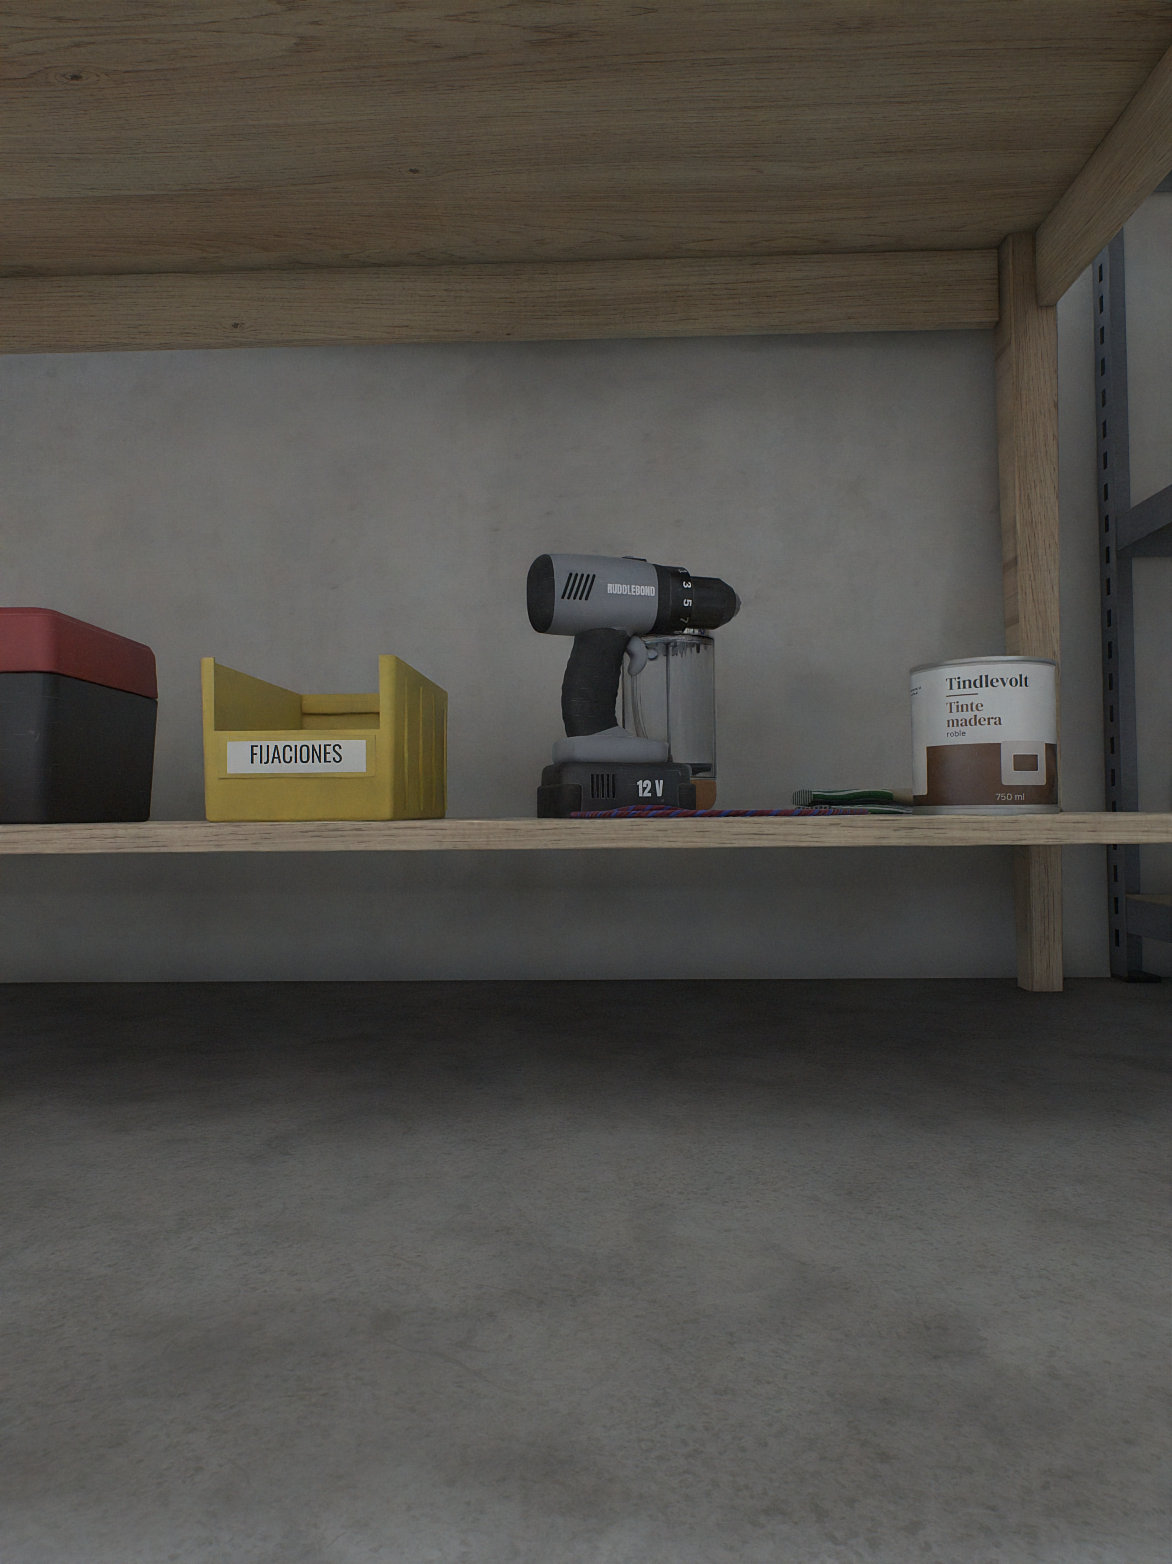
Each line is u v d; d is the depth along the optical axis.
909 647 1.195
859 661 1.196
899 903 1.187
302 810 0.735
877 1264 0.439
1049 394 1.100
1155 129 0.857
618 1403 0.338
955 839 0.597
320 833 0.610
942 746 0.742
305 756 0.733
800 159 0.975
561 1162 0.572
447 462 1.220
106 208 1.042
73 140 0.937
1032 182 1.014
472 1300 0.410
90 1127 0.645
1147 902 1.094
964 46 0.833
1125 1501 0.288
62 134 0.928
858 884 1.189
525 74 0.859
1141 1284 0.418
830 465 1.204
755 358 1.211
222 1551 0.272
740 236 1.104
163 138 0.935
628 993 1.103
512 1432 0.323
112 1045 0.877
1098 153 0.957
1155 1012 0.972
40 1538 0.277
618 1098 0.698
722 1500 0.290
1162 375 1.194
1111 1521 0.280
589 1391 0.345
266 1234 0.477
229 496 1.228
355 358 1.227
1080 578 1.190
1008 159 0.978
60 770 0.811
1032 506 1.098
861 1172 0.551
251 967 1.211
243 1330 0.388
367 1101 0.697
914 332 1.205
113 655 0.899
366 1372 0.358
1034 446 1.099
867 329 1.148
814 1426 0.324
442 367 1.223
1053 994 1.071
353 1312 0.402
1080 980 1.156
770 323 1.140
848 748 1.194
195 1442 0.319
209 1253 0.457
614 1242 0.464
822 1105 0.677
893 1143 0.598
